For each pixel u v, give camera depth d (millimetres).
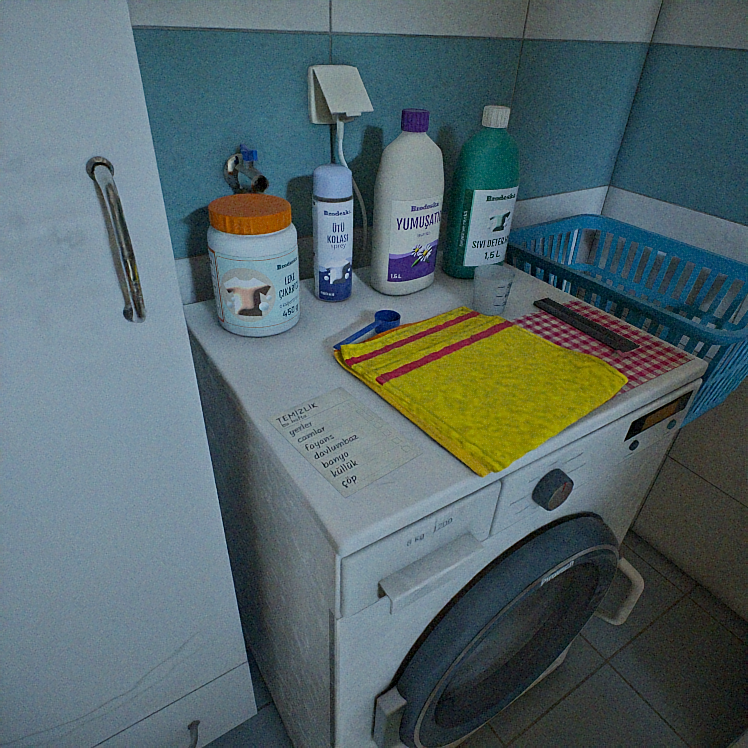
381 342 720
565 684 1181
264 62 741
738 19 998
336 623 533
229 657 865
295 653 760
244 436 648
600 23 1037
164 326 515
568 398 616
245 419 622
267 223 656
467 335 729
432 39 861
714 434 1261
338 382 655
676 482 1383
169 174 747
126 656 726
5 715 658
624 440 695
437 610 649
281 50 745
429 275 879
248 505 748
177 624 751
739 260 1111
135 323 498
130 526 616
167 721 860
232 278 684
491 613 640
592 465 678
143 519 622
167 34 664
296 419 591
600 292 951
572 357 682
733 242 1111
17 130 379
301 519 535
